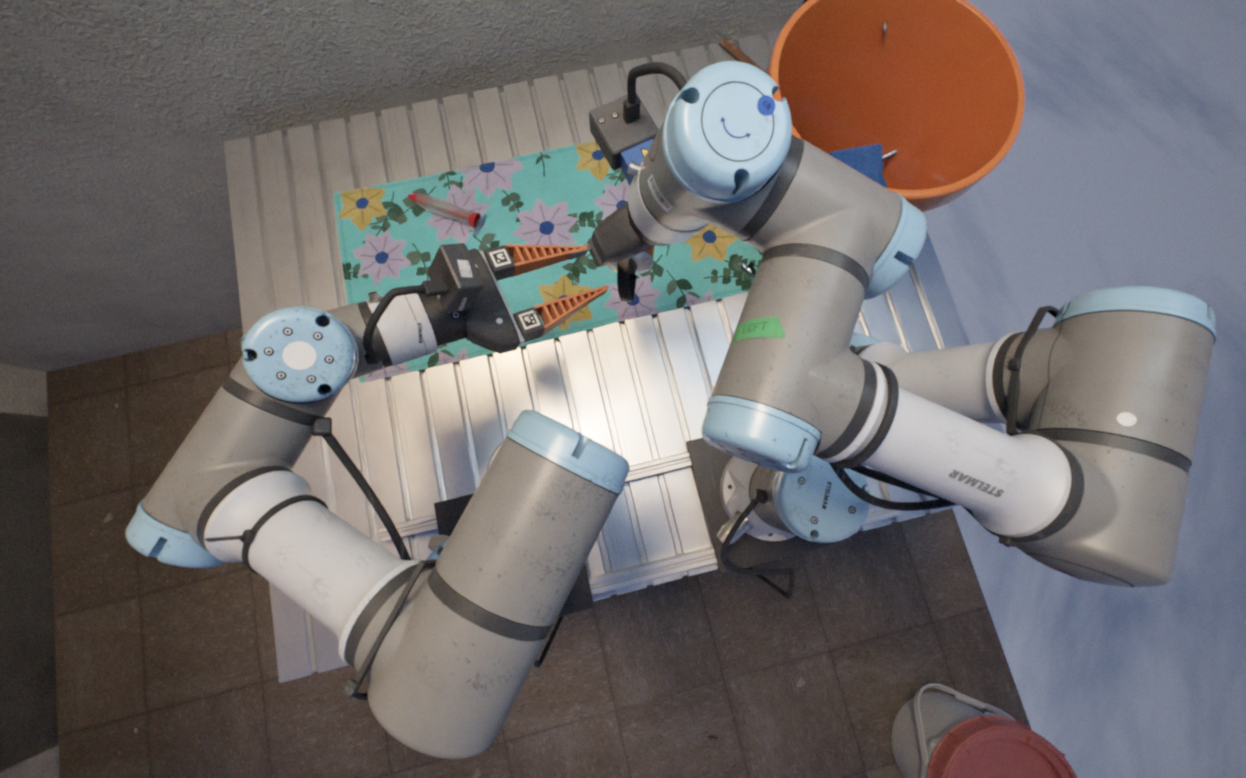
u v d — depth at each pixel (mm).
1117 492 271
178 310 1346
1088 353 304
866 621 1387
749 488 593
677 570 660
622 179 788
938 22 550
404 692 238
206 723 1323
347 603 269
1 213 895
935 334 753
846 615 1390
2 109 719
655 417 718
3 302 1135
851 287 265
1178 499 270
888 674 1362
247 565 296
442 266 406
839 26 572
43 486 1417
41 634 1331
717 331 744
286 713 1329
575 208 778
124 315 1306
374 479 698
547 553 254
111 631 1363
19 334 1272
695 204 276
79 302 1204
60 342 1356
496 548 250
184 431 1466
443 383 725
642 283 756
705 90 236
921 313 752
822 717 1341
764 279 278
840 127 713
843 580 1407
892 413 256
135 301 1257
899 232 274
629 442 711
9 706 1233
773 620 1385
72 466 1444
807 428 251
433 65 821
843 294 263
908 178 671
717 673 1358
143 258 1107
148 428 1467
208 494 301
